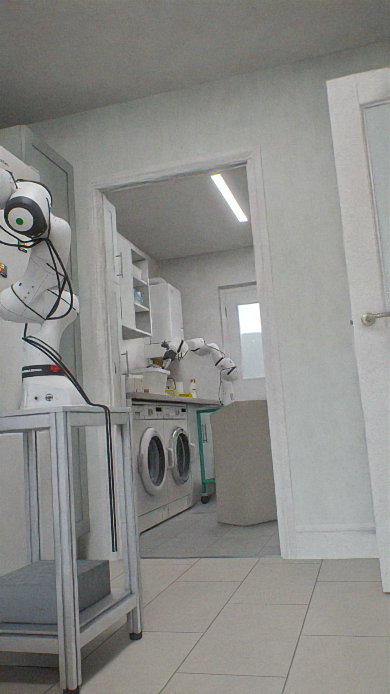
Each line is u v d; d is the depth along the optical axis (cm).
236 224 541.9
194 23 269.1
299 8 264.4
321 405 280.2
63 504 151.4
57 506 151.9
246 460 379.0
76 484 295.2
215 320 612.5
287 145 299.3
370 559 263.4
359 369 220.9
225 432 388.8
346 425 276.0
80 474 299.6
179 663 162.0
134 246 578.3
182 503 455.8
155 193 457.8
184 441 469.6
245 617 196.6
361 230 226.2
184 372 615.6
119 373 370.4
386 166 227.3
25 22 260.4
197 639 179.4
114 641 183.0
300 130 298.2
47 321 182.4
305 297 288.0
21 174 252.4
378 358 219.2
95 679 155.5
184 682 149.6
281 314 290.4
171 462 416.1
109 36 273.6
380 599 205.2
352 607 198.8
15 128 282.8
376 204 227.0
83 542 305.9
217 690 143.6
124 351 524.6
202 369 610.5
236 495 378.1
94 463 309.1
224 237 576.7
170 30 272.6
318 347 283.6
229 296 621.7
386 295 221.6
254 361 607.4
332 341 282.1
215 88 313.9
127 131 325.8
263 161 301.9
